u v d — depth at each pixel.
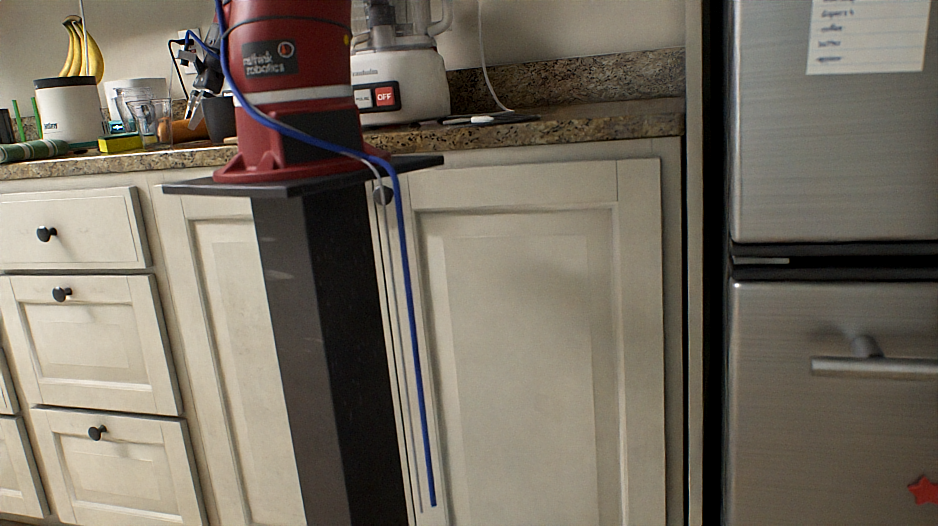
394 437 0.904
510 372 1.057
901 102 0.641
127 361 1.309
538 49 1.550
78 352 1.345
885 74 0.639
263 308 1.172
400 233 0.727
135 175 1.205
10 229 1.310
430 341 1.090
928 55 0.624
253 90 0.727
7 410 1.463
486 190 0.988
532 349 1.035
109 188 1.207
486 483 1.127
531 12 1.533
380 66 1.127
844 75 0.650
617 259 0.957
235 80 0.741
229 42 0.747
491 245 1.010
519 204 0.978
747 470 0.787
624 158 0.931
